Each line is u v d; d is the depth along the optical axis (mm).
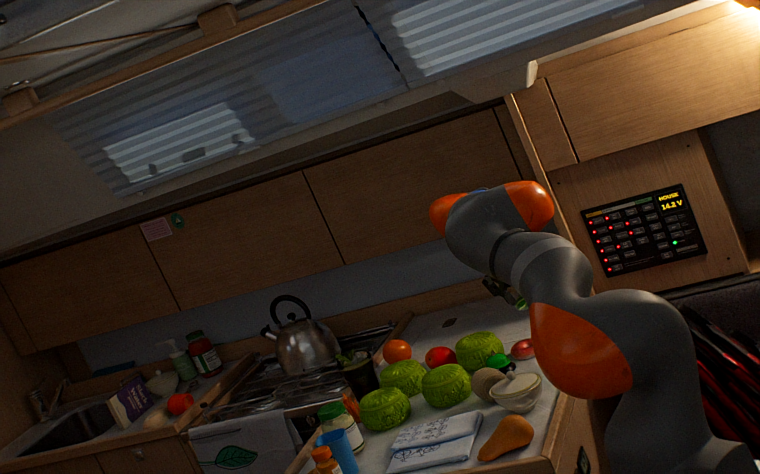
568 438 1909
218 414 2828
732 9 2252
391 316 3057
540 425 1952
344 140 2785
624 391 1561
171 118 2525
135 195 2754
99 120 2569
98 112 2545
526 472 1784
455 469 1897
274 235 3000
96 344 3558
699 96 2301
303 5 2061
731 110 2290
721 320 2402
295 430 2670
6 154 2723
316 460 1966
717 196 2380
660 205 2423
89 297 3279
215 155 2584
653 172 2406
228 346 3271
